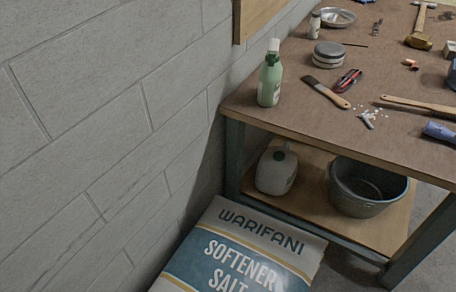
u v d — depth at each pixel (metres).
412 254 0.934
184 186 1.016
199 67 0.840
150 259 0.996
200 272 0.912
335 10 1.462
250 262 0.934
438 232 0.827
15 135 0.457
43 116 0.492
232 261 0.937
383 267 1.071
